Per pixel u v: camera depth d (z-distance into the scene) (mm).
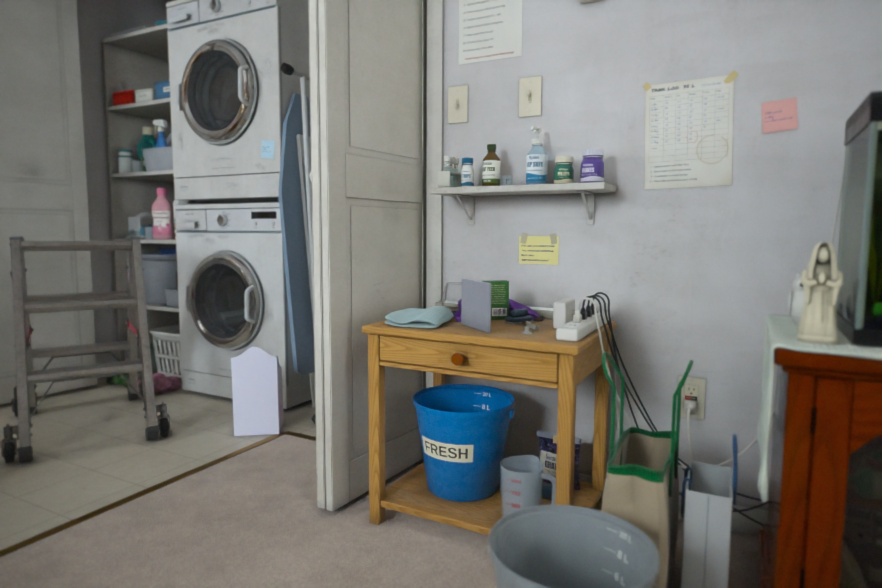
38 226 2709
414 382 1950
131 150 3141
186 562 1411
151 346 3291
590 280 1702
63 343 2829
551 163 1726
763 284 1495
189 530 1562
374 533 1551
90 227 3143
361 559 1428
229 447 2160
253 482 1861
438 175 1756
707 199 1539
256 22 2463
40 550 1461
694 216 1557
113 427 2372
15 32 2588
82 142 2850
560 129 1705
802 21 1409
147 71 3297
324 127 1537
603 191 1609
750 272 1507
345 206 1608
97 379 2977
